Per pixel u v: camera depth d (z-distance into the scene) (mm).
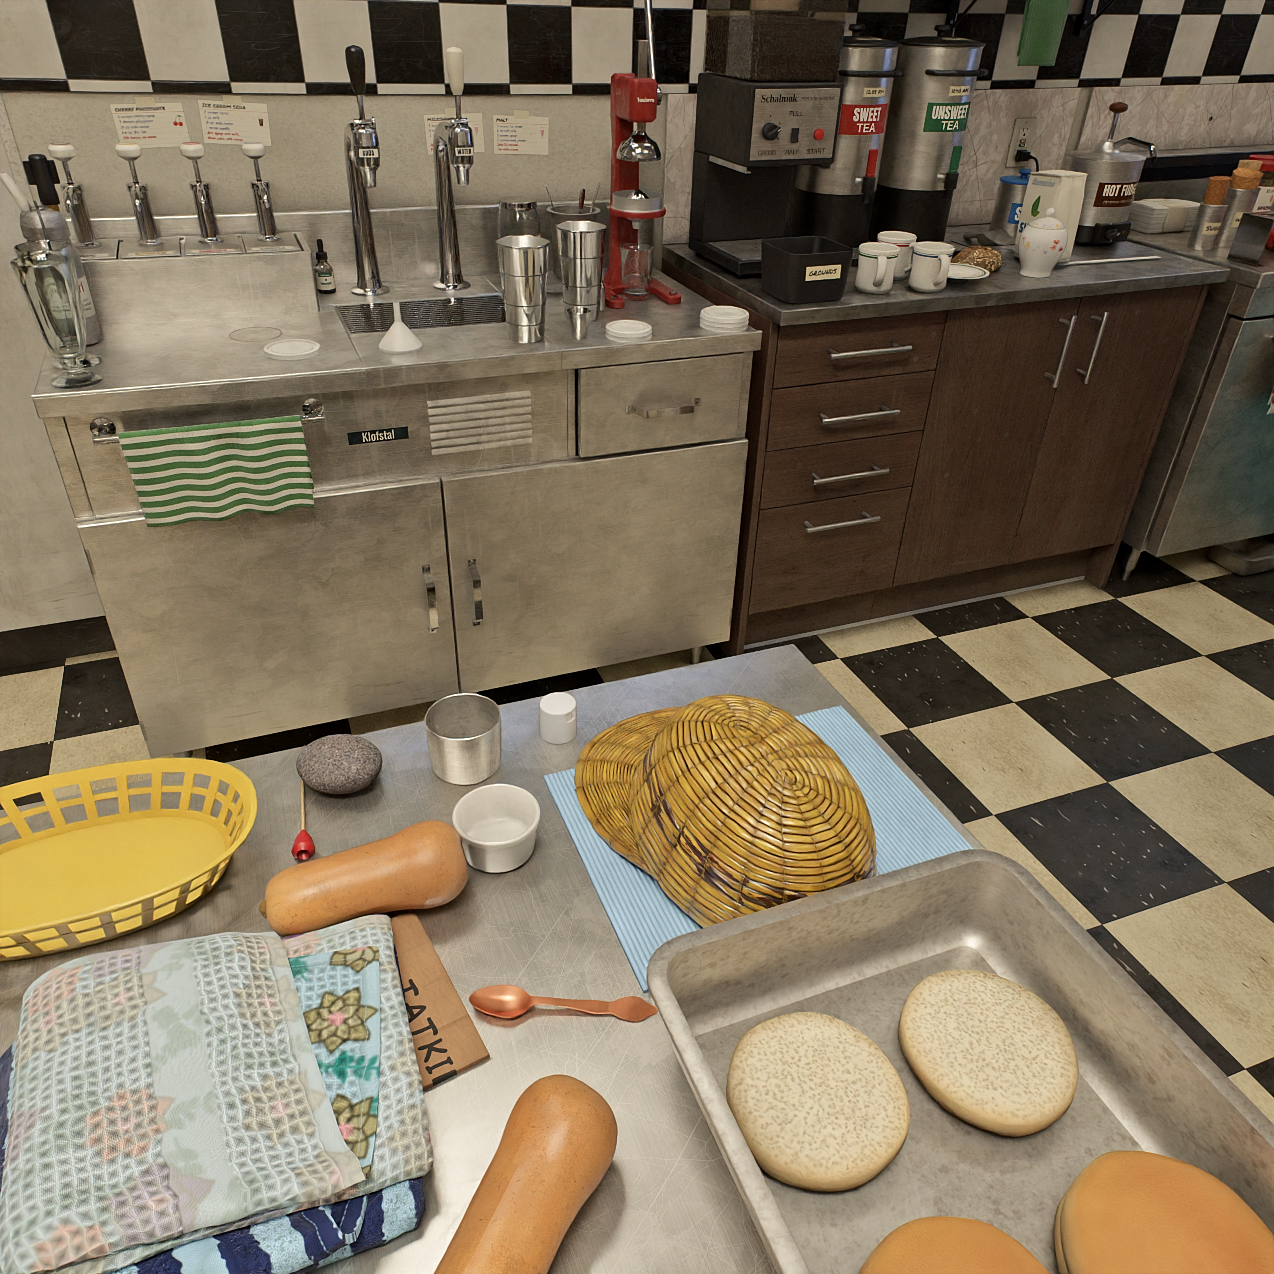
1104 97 2705
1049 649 2608
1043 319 2285
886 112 2284
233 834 712
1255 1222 478
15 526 2255
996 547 2627
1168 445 2657
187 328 1899
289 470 1748
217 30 1921
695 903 658
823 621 2625
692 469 2103
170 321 1935
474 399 1865
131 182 1896
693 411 1989
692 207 2315
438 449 1892
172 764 737
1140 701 2425
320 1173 481
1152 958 1778
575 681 2430
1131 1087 568
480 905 684
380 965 604
